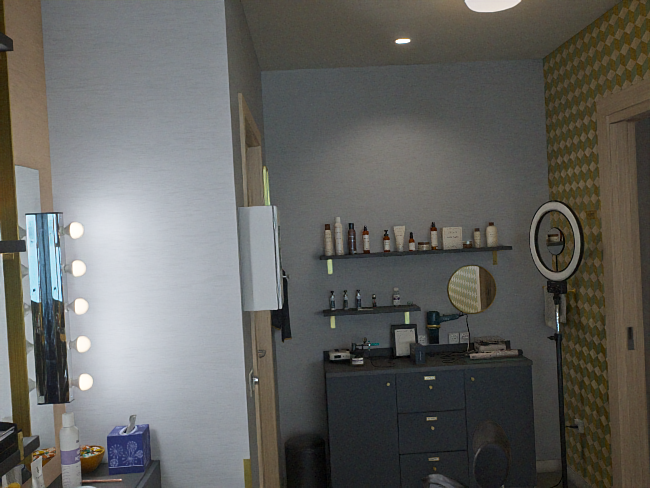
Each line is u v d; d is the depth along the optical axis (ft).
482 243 13.674
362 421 12.323
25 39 6.569
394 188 13.587
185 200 7.110
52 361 6.673
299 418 13.608
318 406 13.617
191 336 7.140
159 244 7.109
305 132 13.499
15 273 4.039
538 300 13.739
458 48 12.508
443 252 13.060
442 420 12.377
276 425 11.595
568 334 13.065
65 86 7.041
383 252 13.362
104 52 7.049
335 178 13.539
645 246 11.794
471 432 12.401
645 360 11.834
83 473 6.817
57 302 6.661
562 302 12.839
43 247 6.648
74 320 7.092
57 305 6.661
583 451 12.635
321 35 11.217
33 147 6.623
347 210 13.561
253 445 7.694
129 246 7.098
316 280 13.566
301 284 13.556
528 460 12.451
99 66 7.050
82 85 7.047
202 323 7.142
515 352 12.637
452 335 13.578
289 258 13.537
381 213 13.587
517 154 13.664
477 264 13.679
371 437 12.335
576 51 11.986
